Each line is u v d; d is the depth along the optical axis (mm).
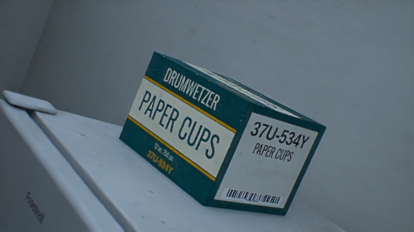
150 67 1171
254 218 1049
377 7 1352
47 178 876
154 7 2159
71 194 813
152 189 965
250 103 964
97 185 883
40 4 2951
